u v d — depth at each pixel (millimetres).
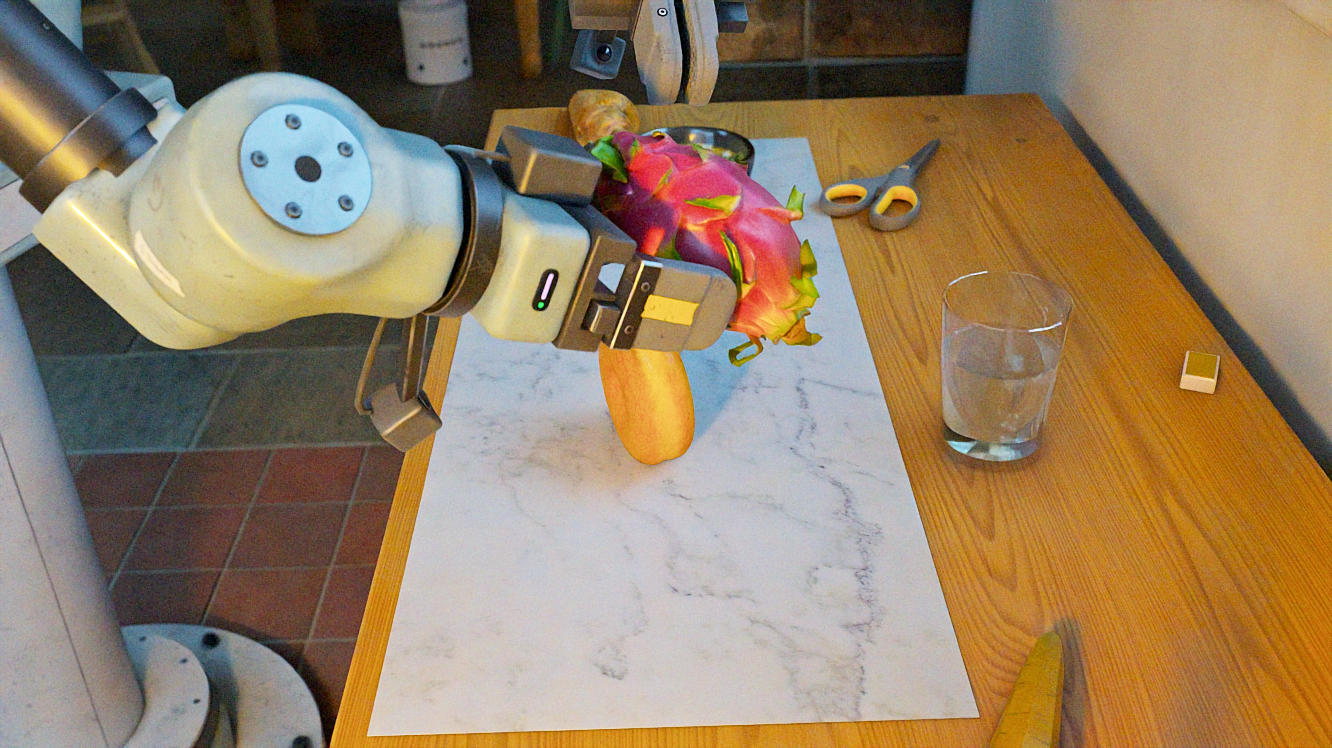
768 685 674
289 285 477
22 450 1249
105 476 2139
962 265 1068
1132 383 910
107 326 2570
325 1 4484
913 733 645
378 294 513
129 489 2107
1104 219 1134
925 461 838
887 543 768
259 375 2397
